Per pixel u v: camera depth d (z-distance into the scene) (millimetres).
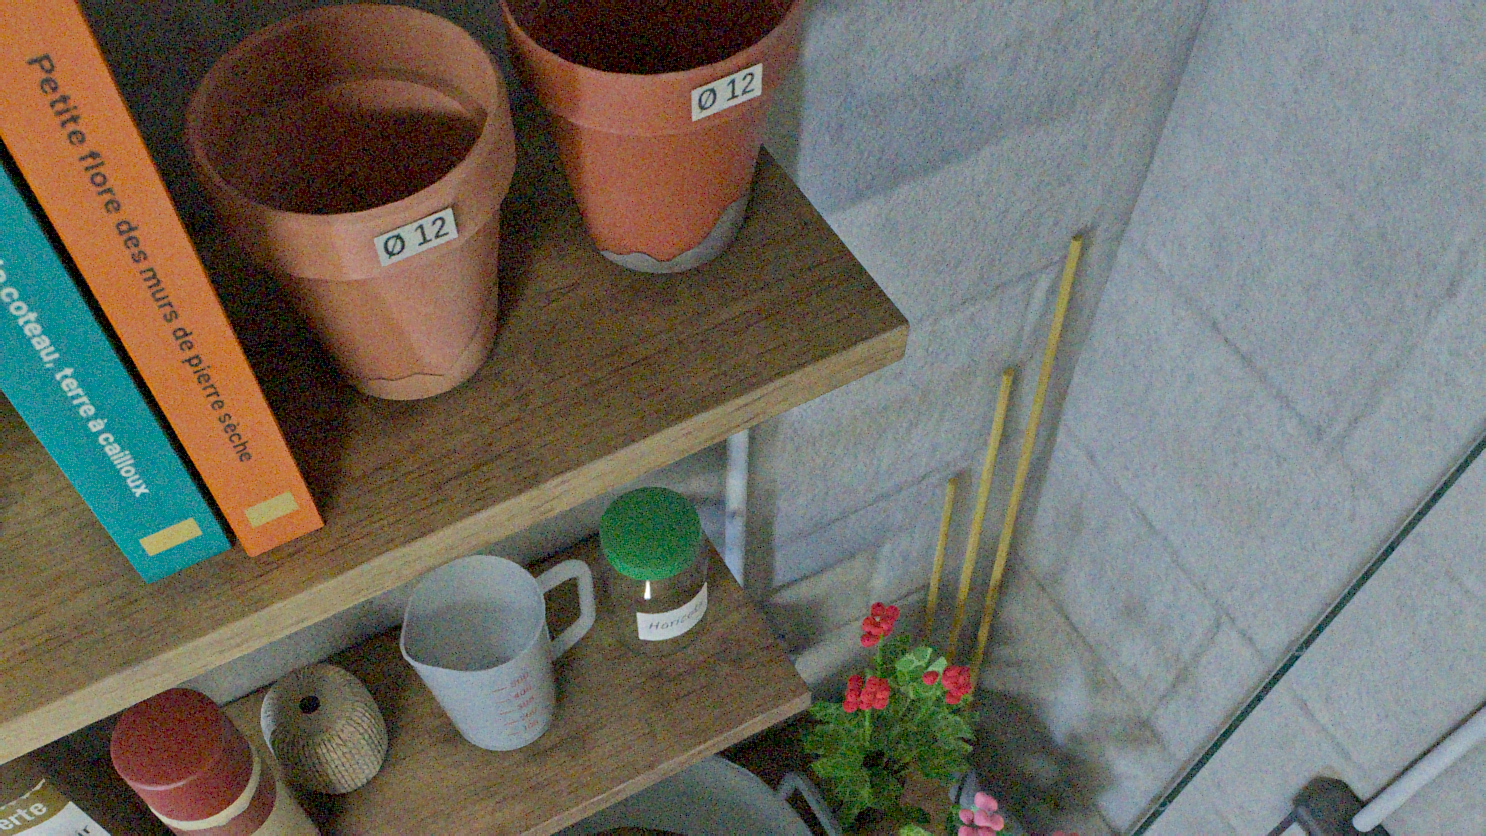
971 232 851
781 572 1124
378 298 462
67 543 505
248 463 457
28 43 310
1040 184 844
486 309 507
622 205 515
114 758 641
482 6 559
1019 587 1329
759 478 977
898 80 710
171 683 498
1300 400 856
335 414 528
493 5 561
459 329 499
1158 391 983
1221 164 826
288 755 790
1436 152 687
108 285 374
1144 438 1025
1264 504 933
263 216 424
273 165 486
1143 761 1260
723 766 1160
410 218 426
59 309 381
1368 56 698
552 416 523
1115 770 1320
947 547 1241
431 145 500
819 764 1195
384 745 838
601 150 488
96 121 333
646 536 792
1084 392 1070
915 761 1384
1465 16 640
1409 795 907
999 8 702
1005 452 1134
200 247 570
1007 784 1582
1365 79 706
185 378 414
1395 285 748
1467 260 699
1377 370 788
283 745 785
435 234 436
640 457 524
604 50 536
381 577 507
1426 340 746
